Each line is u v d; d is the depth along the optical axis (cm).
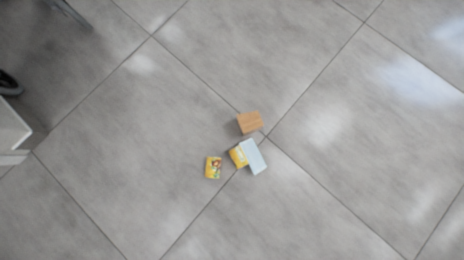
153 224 88.7
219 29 106.3
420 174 90.7
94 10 109.8
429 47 102.3
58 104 99.9
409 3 107.3
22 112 94.5
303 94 98.8
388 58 101.6
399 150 92.9
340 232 86.8
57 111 99.3
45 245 87.8
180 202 90.2
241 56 103.1
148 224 88.7
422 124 95.0
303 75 100.6
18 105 96.5
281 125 96.0
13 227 89.4
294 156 93.2
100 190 91.8
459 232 86.0
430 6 106.7
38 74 103.2
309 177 91.3
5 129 79.8
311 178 91.2
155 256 86.2
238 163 86.0
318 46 103.5
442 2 107.1
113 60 103.9
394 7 107.0
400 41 103.2
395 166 91.6
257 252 85.9
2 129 78.8
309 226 87.4
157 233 88.0
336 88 99.1
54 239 88.2
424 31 104.1
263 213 88.8
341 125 95.5
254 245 86.4
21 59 104.9
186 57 103.6
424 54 101.6
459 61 100.6
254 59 102.7
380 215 87.8
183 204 90.0
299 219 88.0
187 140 95.4
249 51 103.6
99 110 99.0
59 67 103.7
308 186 90.6
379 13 106.5
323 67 101.3
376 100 97.6
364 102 97.5
